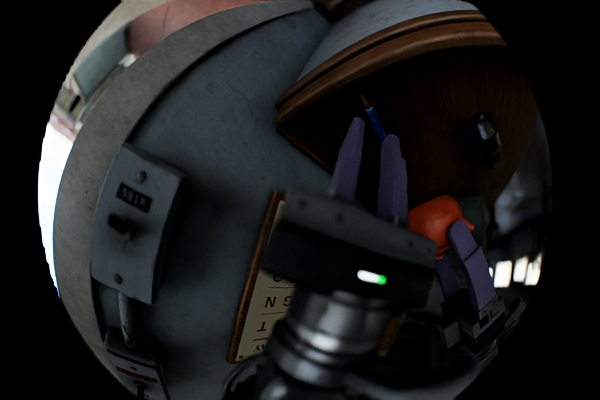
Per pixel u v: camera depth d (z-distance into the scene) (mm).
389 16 95
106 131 53
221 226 142
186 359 75
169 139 108
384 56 67
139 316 61
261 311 149
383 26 94
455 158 145
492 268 1868
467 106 74
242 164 162
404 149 186
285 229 68
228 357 107
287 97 170
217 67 136
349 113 167
